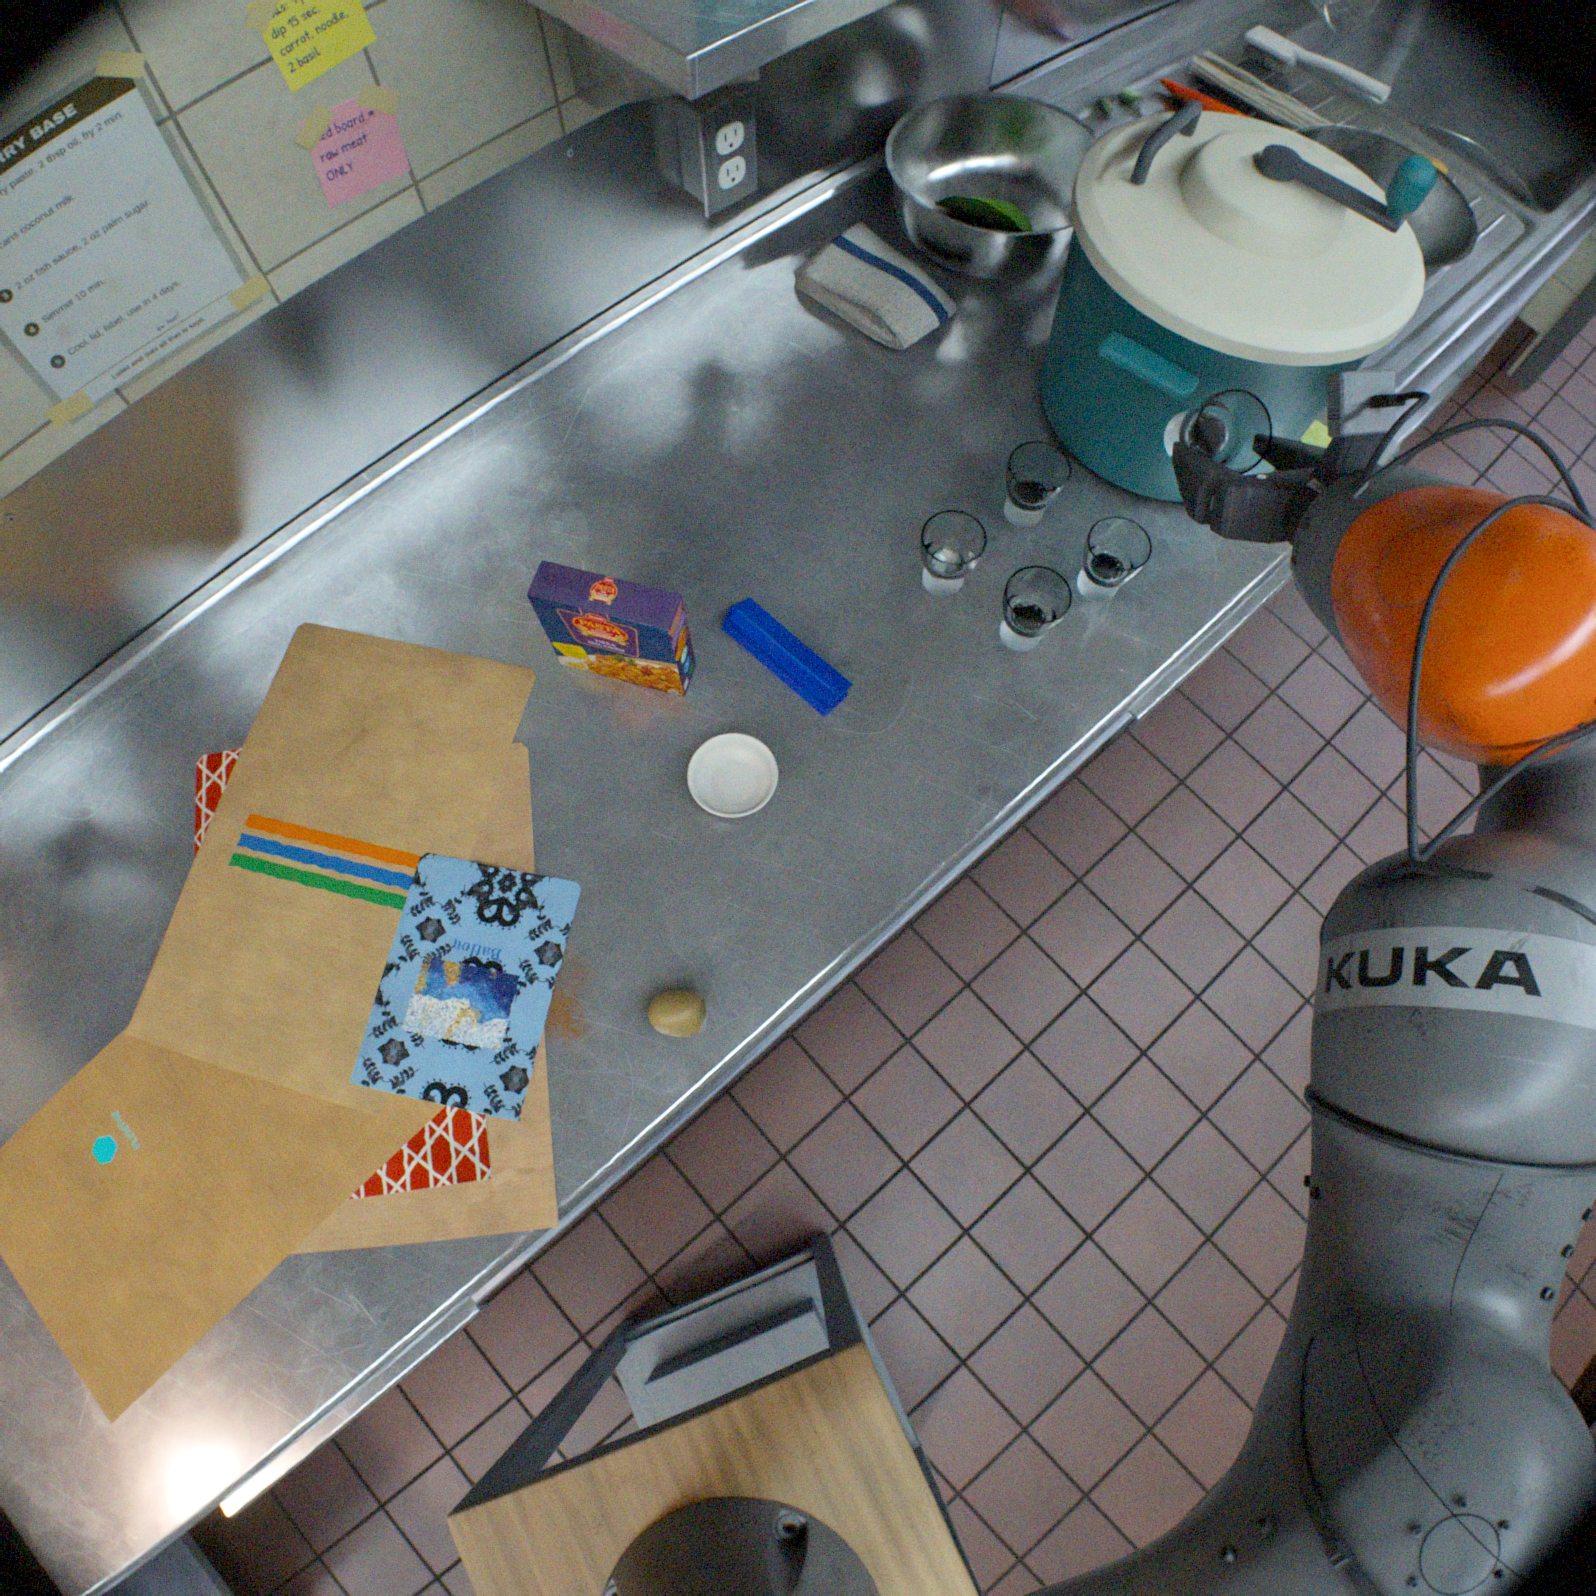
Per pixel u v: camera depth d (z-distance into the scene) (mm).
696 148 854
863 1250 1561
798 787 868
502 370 947
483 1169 762
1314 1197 398
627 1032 799
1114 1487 1431
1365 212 685
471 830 855
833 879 840
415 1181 759
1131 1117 1622
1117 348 780
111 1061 791
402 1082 782
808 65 894
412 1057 788
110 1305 725
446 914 829
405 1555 1406
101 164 540
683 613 809
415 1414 1480
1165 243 736
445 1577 1395
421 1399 1488
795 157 987
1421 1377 282
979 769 871
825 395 1013
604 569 946
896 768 873
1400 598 417
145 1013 803
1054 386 941
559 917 829
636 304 983
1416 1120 339
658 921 830
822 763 875
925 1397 1484
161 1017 803
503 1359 1509
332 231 706
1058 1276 1541
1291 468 629
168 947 824
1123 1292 1530
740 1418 744
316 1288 734
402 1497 1436
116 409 688
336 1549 1406
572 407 1013
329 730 891
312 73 595
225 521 845
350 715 896
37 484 681
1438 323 1054
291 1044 793
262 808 864
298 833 856
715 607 930
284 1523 1418
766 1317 1394
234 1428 697
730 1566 640
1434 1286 354
